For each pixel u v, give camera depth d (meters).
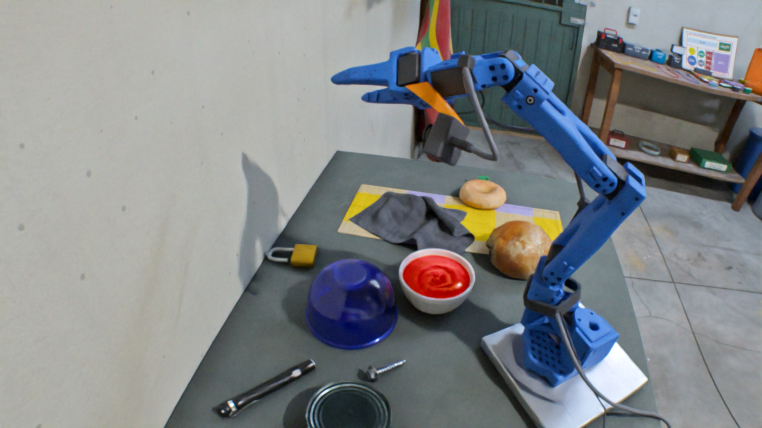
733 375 1.302
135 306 0.339
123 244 0.318
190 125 0.395
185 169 0.400
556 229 0.702
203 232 0.451
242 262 0.558
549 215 0.738
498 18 2.668
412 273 0.560
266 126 0.572
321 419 0.382
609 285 0.586
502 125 0.393
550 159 2.823
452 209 0.737
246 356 0.474
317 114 0.772
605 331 0.402
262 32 0.505
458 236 0.668
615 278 0.599
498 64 0.331
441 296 0.527
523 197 0.788
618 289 0.578
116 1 0.253
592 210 0.381
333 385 0.416
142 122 0.321
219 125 0.451
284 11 0.552
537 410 0.402
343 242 0.662
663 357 1.408
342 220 0.710
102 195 0.285
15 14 0.187
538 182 0.838
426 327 0.525
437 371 0.469
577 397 0.411
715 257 1.937
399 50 0.379
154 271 0.366
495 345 0.480
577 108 2.872
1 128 0.189
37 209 0.220
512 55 0.347
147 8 0.289
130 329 0.332
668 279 1.800
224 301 0.517
